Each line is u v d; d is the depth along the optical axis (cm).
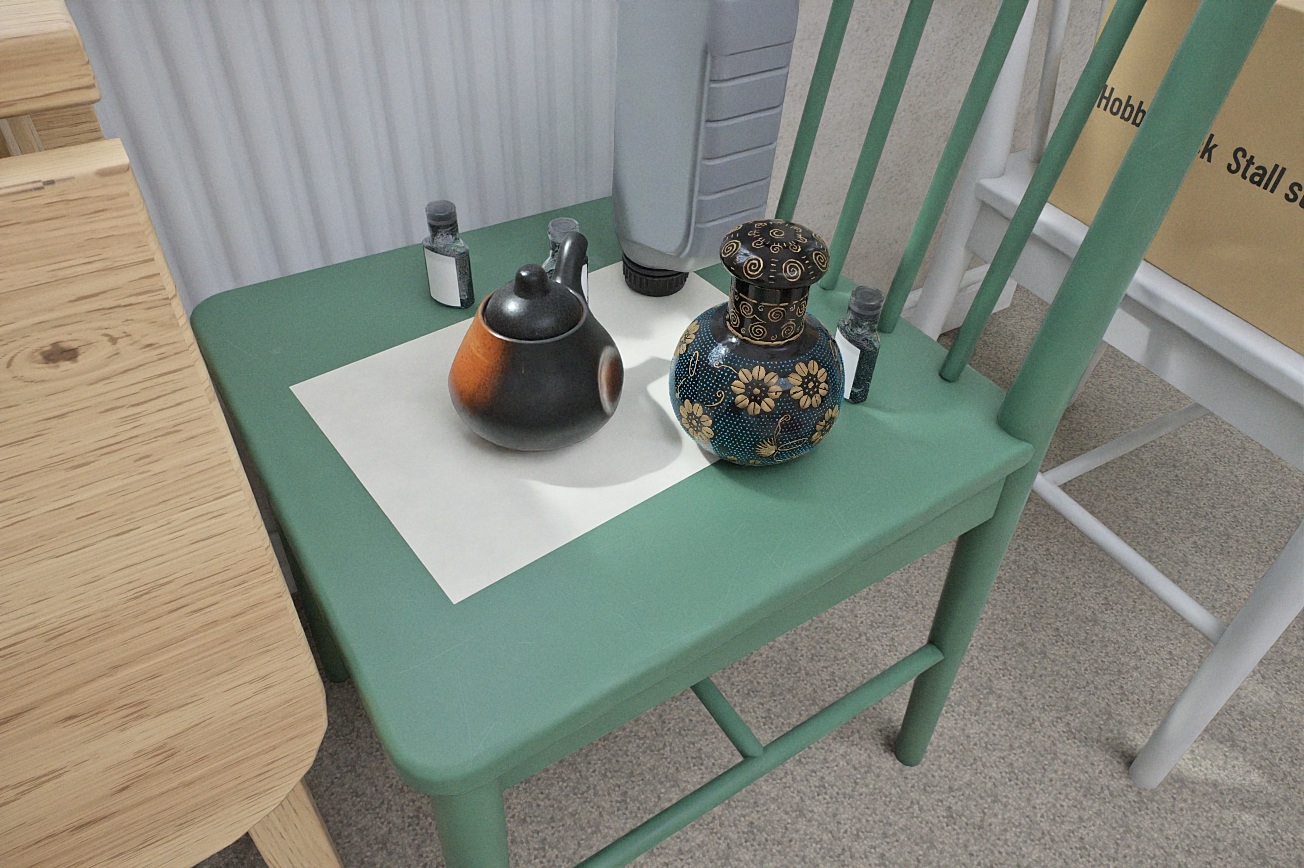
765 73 51.1
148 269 27.1
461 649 44.1
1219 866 83.5
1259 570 110.0
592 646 44.5
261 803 45.3
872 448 55.9
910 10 57.2
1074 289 51.3
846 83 102.9
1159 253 72.3
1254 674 99.0
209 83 59.7
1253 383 68.0
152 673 36.5
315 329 62.4
